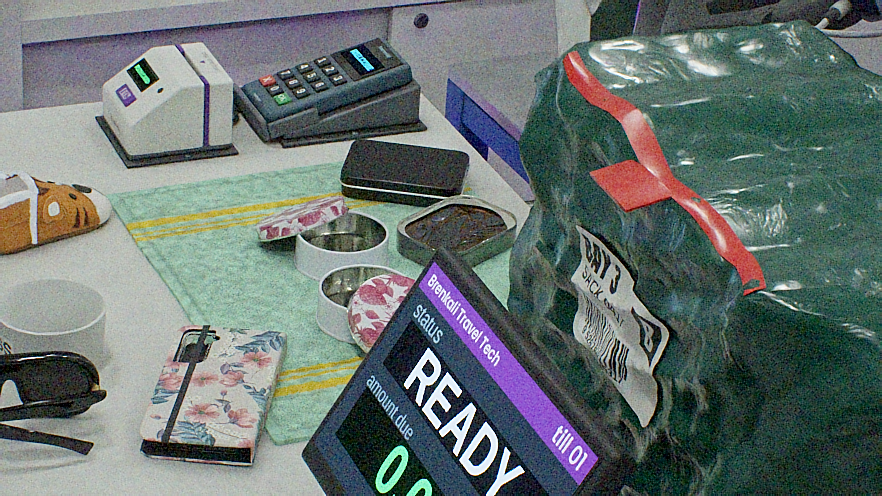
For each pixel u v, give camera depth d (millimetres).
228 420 1644
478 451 1337
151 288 1850
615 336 1339
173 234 1927
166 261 1884
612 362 1343
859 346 1155
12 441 1638
